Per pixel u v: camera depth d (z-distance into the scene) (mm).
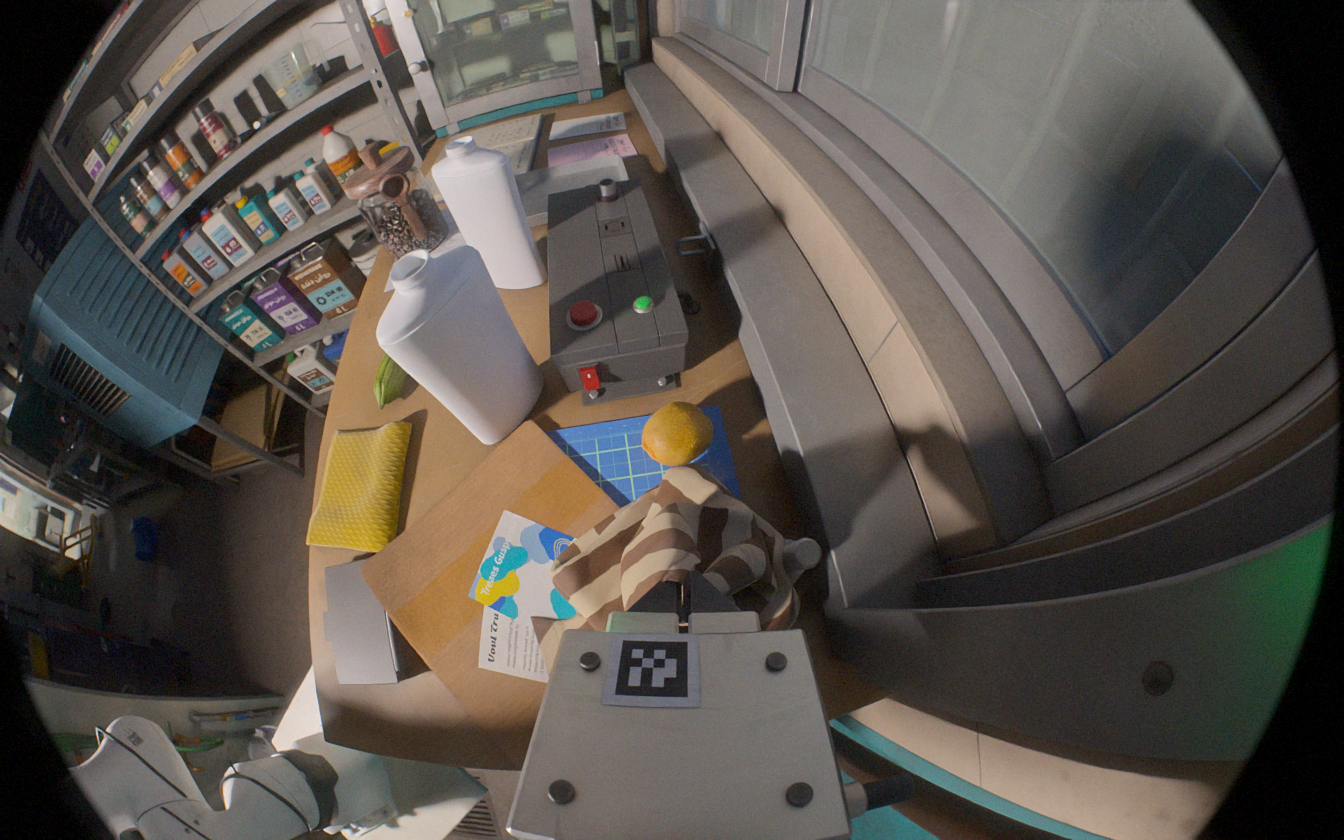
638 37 667
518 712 228
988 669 88
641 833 52
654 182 500
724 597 137
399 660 241
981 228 221
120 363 418
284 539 1210
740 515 247
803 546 221
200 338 785
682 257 422
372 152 322
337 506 301
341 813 220
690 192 409
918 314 233
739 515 246
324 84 560
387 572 263
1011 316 214
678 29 634
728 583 181
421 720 225
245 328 906
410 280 178
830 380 288
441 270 195
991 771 134
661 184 496
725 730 76
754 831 51
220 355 894
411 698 233
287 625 1044
